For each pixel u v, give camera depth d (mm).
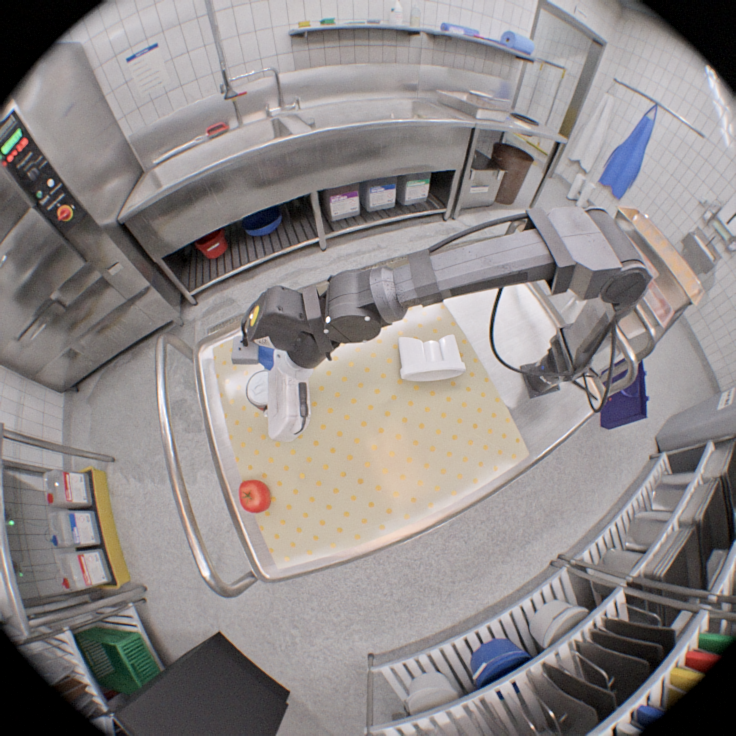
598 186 1973
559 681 301
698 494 501
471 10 607
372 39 829
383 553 1059
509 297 605
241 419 489
